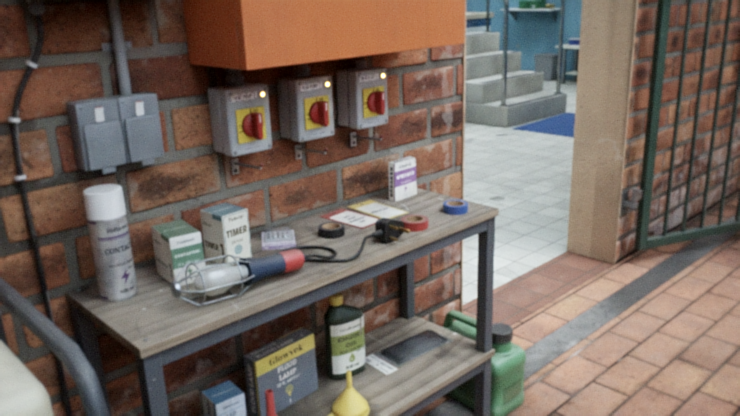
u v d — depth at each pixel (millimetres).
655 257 2893
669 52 2799
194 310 1154
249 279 1205
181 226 1278
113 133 1199
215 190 1429
